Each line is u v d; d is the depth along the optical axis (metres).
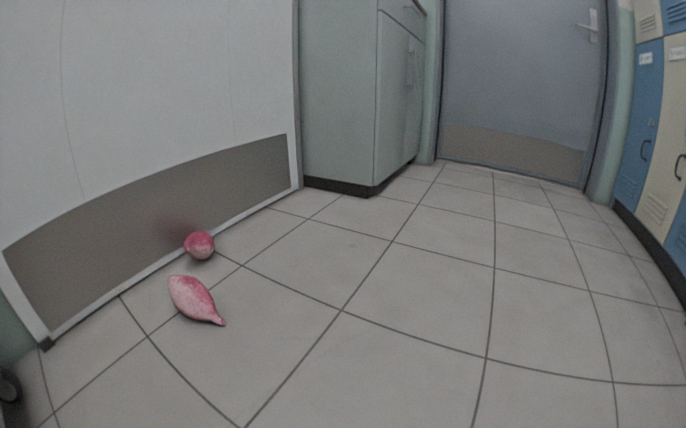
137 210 0.504
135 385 0.295
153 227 0.554
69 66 0.251
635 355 0.300
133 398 0.272
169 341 0.399
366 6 0.687
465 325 0.468
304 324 0.477
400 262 0.661
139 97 0.434
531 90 1.187
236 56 0.642
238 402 0.318
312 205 0.967
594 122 1.053
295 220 0.860
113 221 0.447
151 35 0.395
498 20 1.088
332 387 0.359
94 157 0.375
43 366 0.226
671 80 0.395
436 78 1.252
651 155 0.620
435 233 0.792
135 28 0.351
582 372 0.318
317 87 0.904
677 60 0.318
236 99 0.699
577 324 0.423
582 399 0.270
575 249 0.688
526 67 1.142
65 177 0.319
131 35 0.351
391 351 0.423
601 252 0.661
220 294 0.535
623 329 0.372
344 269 0.634
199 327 0.443
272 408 0.318
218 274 0.596
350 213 0.910
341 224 0.839
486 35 1.166
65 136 0.297
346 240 0.753
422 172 1.361
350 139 0.938
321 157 1.031
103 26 0.279
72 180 0.336
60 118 0.275
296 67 0.879
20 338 0.214
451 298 0.539
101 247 0.424
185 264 0.622
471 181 1.258
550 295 0.518
